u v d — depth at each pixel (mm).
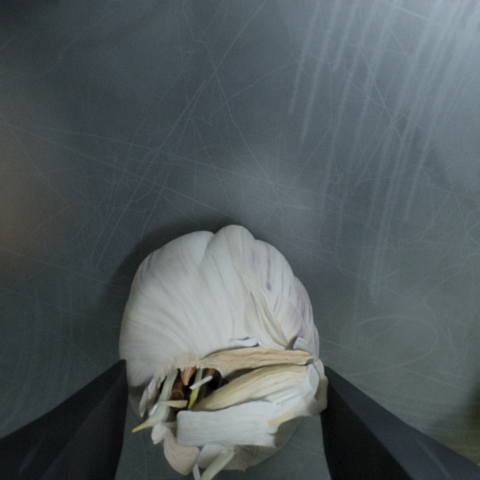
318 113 170
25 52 175
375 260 186
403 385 202
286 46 164
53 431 125
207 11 163
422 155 170
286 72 167
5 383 229
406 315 191
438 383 200
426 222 178
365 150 173
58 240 199
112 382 155
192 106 175
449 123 166
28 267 205
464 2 152
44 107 181
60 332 214
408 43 159
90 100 178
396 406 206
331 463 162
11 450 115
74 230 197
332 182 178
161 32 167
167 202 188
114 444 157
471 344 192
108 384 153
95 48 172
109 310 207
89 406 139
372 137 171
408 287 188
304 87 168
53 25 170
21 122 184
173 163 182
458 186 172
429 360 197
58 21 170
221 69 169
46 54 174
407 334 194
